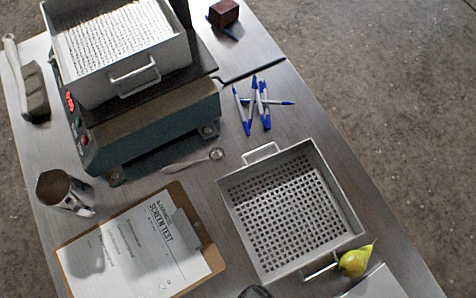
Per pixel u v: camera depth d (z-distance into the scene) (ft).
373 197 2.282
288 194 2.251
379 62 5.774
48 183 2.058
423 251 4.521
